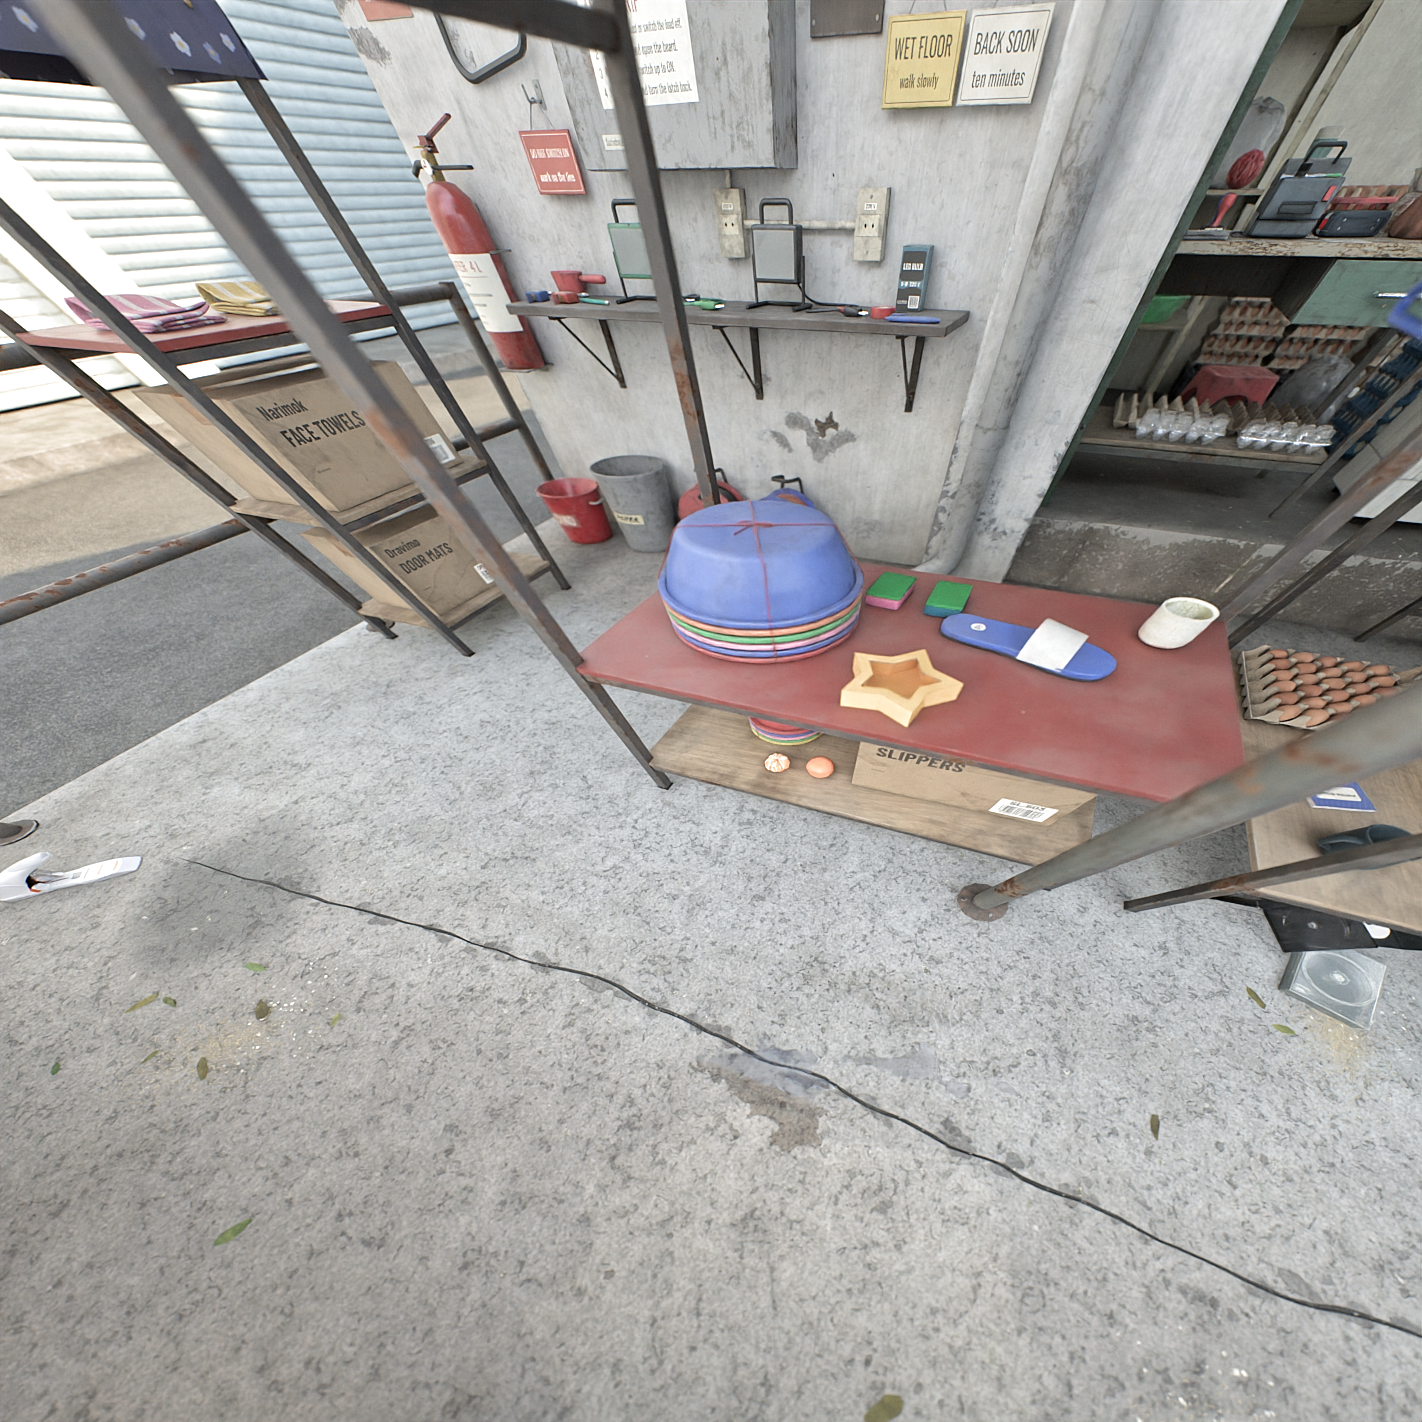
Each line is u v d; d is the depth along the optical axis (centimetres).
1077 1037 82.5
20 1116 76.2
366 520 112.3
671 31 85.1
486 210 124.5
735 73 87.2
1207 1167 71.5
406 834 109.1
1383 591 142.2
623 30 43.1
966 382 127.3
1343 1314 62.1
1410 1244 66.2
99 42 23.3
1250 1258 65.4
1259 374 162.5
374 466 112.0
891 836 108.1
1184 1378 58.9
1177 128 76.5
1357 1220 67.7
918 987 87.7
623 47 43.7
